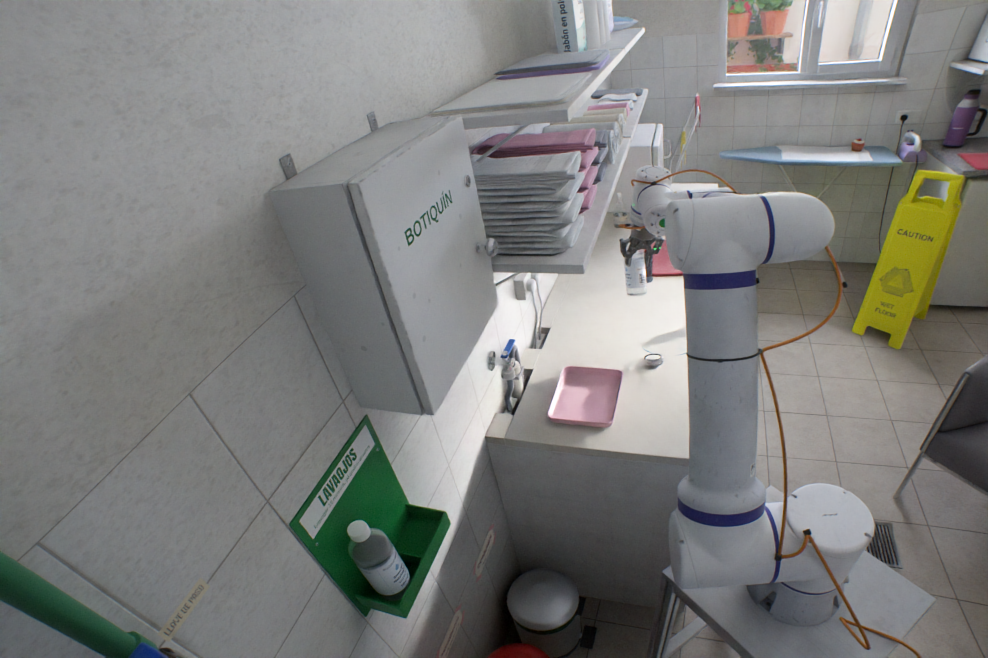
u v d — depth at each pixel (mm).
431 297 739
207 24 484
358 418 819
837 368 2488
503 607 1650
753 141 3030
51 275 376
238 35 524
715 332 786
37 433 372
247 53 540
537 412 1389
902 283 2383
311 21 629
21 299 356
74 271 394
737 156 2879
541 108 819
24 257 356
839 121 2769
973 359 2337
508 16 1314
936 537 1667
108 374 430
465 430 1235
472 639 1390
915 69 2475
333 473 756
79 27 373
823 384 2419
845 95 2671
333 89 690
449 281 790
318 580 735
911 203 2238
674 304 1691
